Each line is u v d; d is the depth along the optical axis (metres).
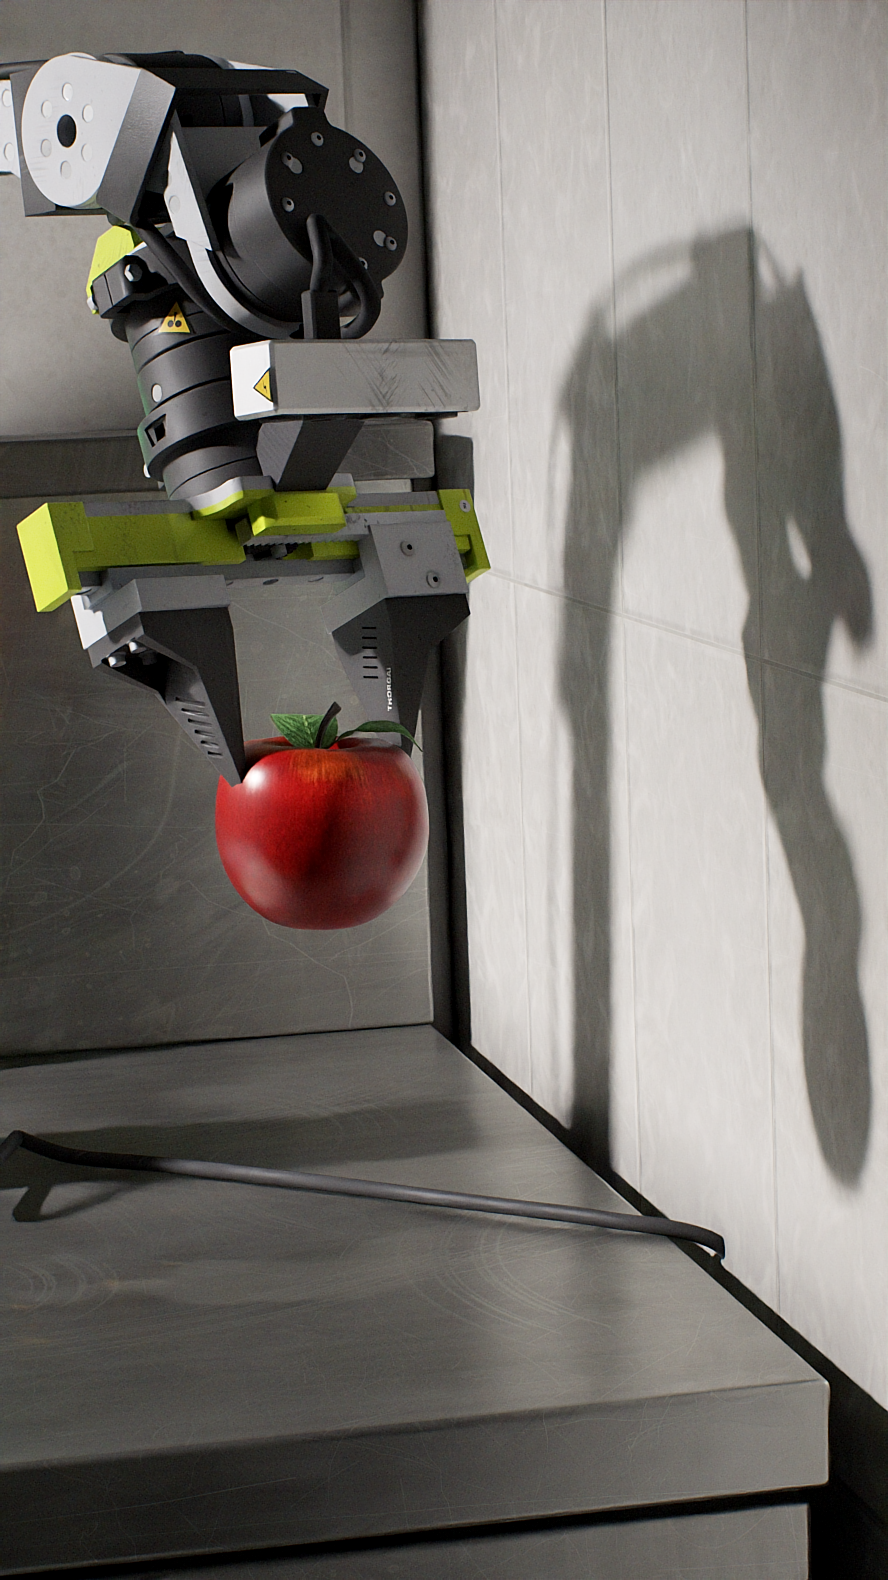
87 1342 1.386
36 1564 1.253
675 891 1.543
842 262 1.279
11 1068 1.874
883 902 1.281
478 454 1.848
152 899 1.903
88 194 1.341
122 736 1.890
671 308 1.491
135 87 1.311
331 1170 1.637
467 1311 1.408
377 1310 1.414
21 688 1.876
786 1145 1.412
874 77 1.234
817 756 1.343
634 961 1.615
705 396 1.453
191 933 1.910
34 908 1.891
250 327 1.314
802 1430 1.306
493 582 1.834
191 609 1.289
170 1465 1.258
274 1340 1.380
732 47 1.387
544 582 1.731
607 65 1.562
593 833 1.671
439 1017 1.987
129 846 1.897
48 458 1.811
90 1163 1.649
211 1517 1.264
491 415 1.815
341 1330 1.389
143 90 1.308
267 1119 1.740
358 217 1.299
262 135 1.309
